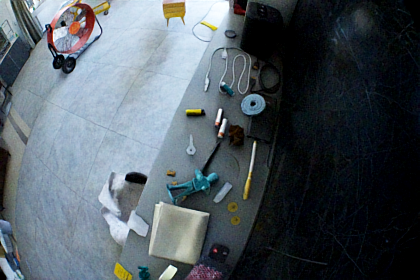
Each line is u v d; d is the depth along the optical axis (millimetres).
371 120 94
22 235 799
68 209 1049
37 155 1205
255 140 465
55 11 2146
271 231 242
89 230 1004
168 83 1445
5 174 1060
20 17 998
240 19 666
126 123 1319
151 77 1472
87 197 1102
